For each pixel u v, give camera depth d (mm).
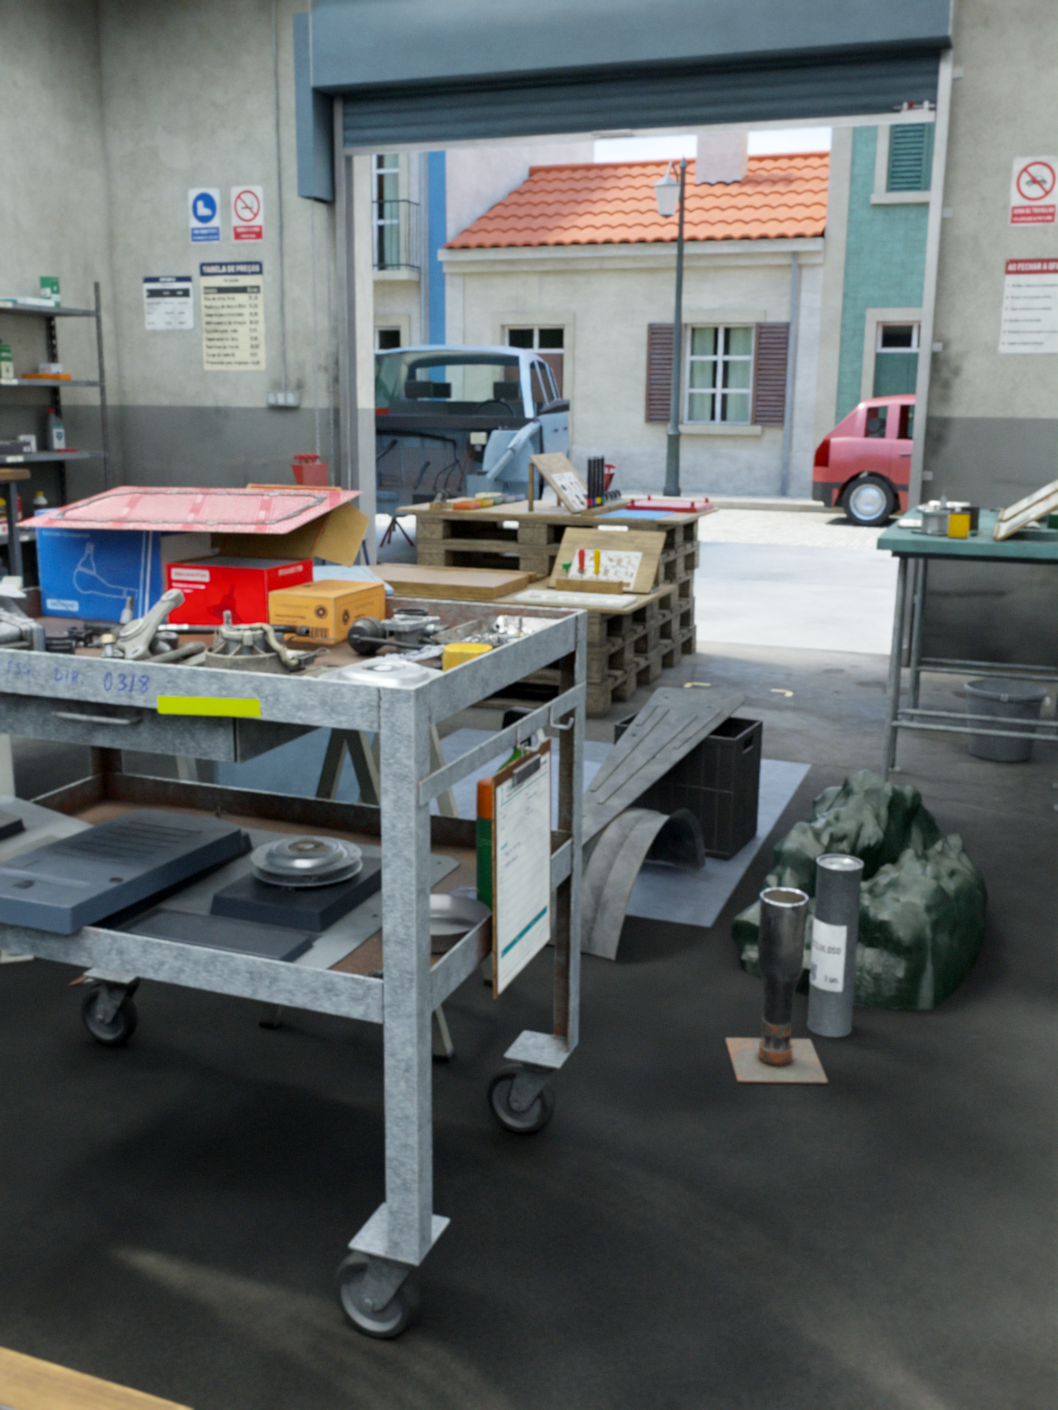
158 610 1914
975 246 6052
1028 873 3595
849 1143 2271
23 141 6945
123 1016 2548
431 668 1893
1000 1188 2145
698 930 3180
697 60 6084
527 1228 2027
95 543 2237
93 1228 2015
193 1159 2200
